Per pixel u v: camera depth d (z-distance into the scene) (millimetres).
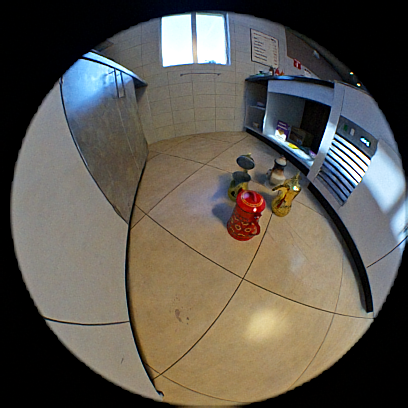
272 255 475
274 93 800
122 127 444
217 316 331
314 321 226
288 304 322
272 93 803
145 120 1157
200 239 544
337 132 319
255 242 522
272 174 669
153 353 196
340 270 341
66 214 143
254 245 513
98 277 199
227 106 1304
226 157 1025
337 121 280
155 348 217
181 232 569
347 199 369
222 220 606
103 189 317
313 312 259
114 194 390
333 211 542
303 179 838
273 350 192
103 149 307
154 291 388
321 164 536
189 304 363
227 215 625
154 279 422
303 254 454
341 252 405
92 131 221
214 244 527
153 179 854
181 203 686
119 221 400
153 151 1229
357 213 304
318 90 309
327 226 534
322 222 557
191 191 747
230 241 533
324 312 235
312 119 895
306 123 1024
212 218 616
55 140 78
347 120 209
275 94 810
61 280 78
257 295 372
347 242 418
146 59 487
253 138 1431
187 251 508
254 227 473
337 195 470
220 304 362
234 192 630
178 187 777
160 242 535
